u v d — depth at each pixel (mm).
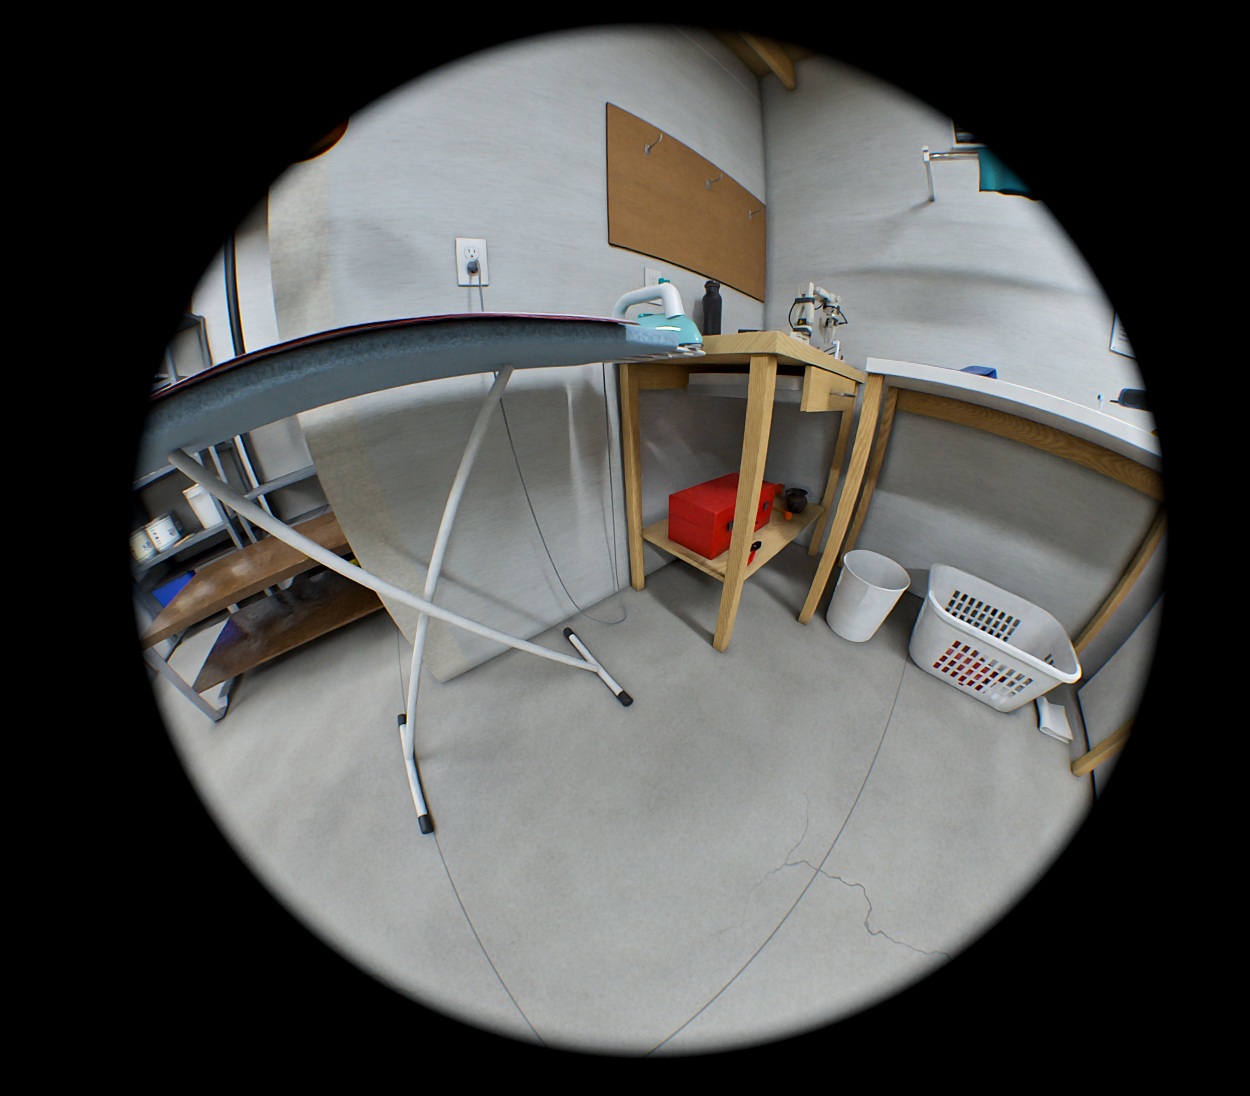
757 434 549
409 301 398
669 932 290
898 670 758
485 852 398
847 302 861
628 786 559
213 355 553
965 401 664
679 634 981
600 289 653
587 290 633
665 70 320
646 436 979
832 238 761
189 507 674
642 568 1149
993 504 718
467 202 356
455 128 234
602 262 617
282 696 581
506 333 250
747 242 879
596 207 524
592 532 983
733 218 783
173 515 557
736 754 615
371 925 187
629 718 716
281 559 618
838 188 621
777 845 419
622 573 1169
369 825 372
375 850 328
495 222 416
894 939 185
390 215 281
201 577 483
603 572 1093
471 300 478
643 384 827
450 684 775
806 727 654
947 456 812
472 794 506
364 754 522
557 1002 161
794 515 1173
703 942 269
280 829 256
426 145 229
